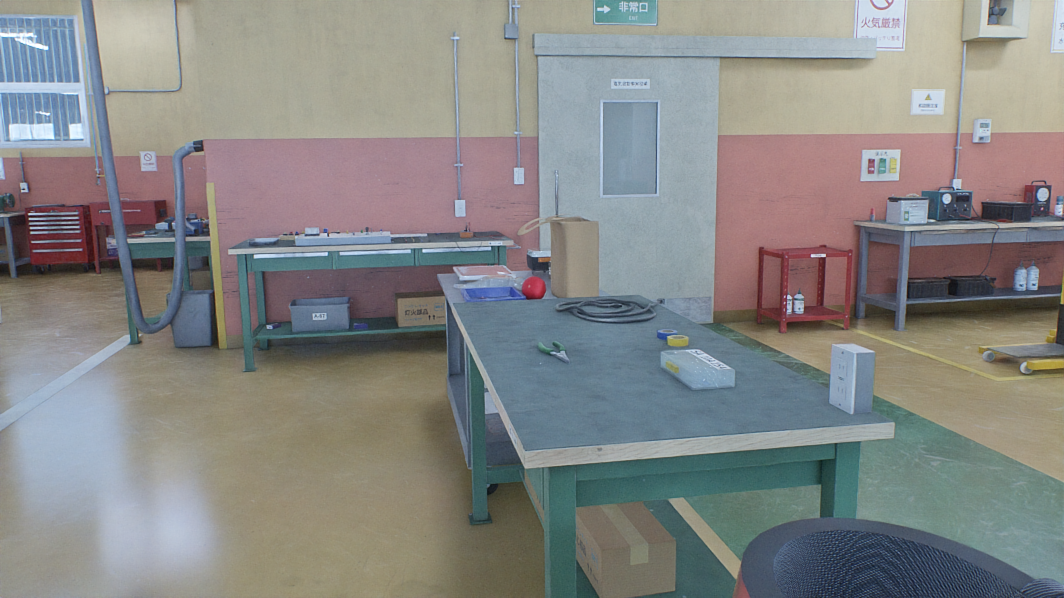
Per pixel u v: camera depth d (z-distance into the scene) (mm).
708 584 2036
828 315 5956
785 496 3014
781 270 5858
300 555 2613
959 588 600
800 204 6291
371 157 5643
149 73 10292
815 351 5325
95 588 2425
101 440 3768
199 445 3679
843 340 5640
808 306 6331
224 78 5389
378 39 5526
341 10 5452
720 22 5941
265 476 3293
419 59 5596
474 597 2342
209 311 5719
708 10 5910
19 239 10330
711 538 2688
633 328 2298
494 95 5730
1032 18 6395
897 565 634
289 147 5533
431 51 5602
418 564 2542
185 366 5178
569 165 5853
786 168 6221
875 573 646
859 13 6119
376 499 3047
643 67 5835
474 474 2805
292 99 5488
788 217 6290
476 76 5685
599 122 5842
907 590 635
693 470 1438
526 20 5685
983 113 6452
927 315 6504
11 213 9694
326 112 5542
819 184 6293
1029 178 6623
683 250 6120
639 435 1388
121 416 4135
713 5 5911
